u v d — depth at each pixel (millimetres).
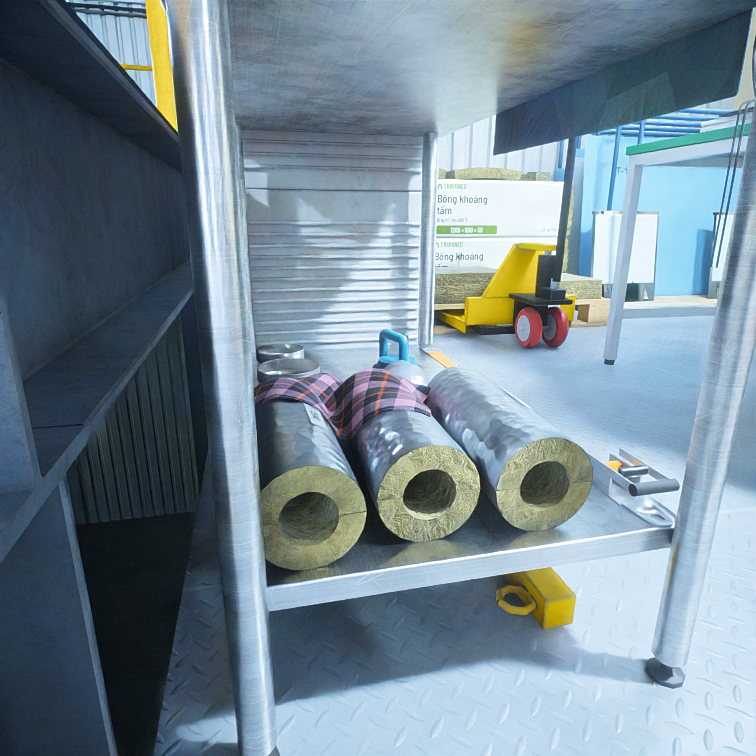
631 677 659
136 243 1089
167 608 4970
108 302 853
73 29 447
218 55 354
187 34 344
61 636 449
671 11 554
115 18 5023
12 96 545
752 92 3560
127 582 5320
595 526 626
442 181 2770
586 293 2735
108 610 4941
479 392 738
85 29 498
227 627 490
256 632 486
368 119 1177
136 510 6422
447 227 2843
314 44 666
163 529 6221
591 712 612
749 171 489
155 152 1288
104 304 829
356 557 567
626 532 614
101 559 5674
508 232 2935
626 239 1920
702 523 580
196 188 371
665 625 632
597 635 725
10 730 463
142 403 6085
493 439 626
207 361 410
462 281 2562
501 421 644
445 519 593
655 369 2001
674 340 2478
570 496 611
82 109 770
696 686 647
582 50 685
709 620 753
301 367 1246
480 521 635
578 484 609
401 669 669
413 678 656
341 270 1489
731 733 588
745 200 495
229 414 420
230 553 457
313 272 1472
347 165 1414
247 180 1367
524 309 2279
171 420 6212
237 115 1137
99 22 4992
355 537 551
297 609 771
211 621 747
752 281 504
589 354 2217
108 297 855
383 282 1526
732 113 1429
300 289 1474
